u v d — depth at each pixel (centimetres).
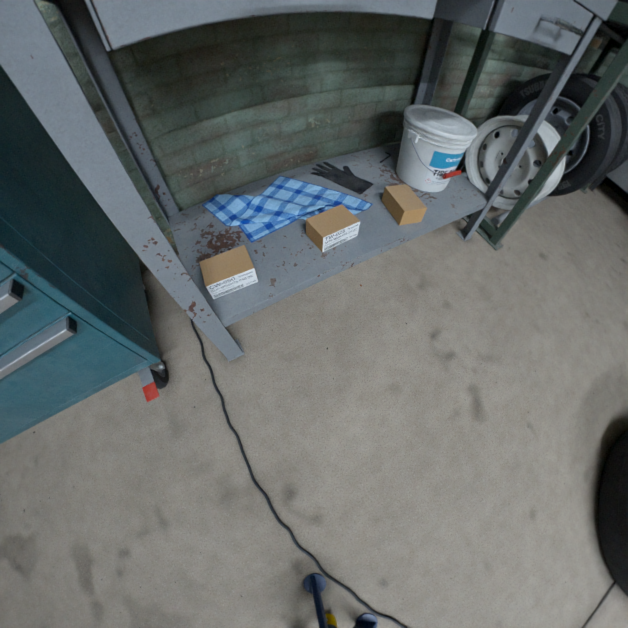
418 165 75.6
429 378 74.9
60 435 66.1
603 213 118.9
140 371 63.7
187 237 74.4
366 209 76.5
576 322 81.6
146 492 60.2
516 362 75.6
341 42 58.1
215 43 46.7
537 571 44.6
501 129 86.1
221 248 71.6
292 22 48.7
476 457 62.9
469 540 52.0
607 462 53.9
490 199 79.9
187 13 14.2
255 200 78.2
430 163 72.6
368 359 78.5
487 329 81.8
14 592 40.2
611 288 89.5
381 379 75.5
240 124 69.3
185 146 66.6
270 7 16.3
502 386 72.2
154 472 63.1
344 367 77.6
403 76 75.8
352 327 83.5
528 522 51.8
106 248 55.3
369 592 47.8
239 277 61.1
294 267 67.7
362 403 72.4
